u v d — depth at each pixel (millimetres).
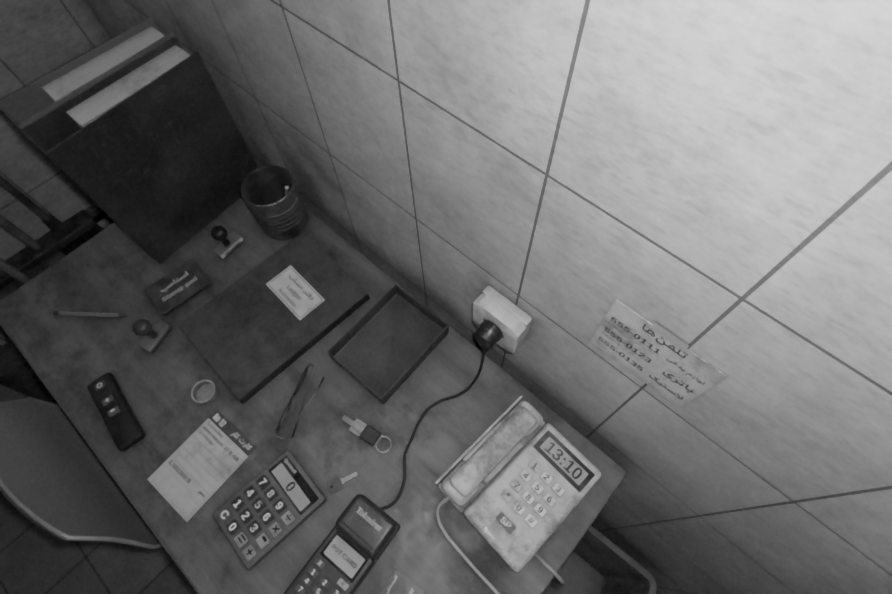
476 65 436
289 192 942
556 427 845
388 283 981
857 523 508
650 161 376
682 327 487
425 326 932
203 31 840
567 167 444
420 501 795
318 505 782
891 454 410
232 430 852
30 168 1410
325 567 723
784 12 253
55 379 903
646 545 1116
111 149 804
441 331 927
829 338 373
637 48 321
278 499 783
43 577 1426
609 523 1212
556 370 783
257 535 762
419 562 755
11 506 1516
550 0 341
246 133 1081
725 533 761
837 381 396
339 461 826
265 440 844
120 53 851
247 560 745
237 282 962
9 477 808
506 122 460
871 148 267
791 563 674
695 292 440
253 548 752
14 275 1320
